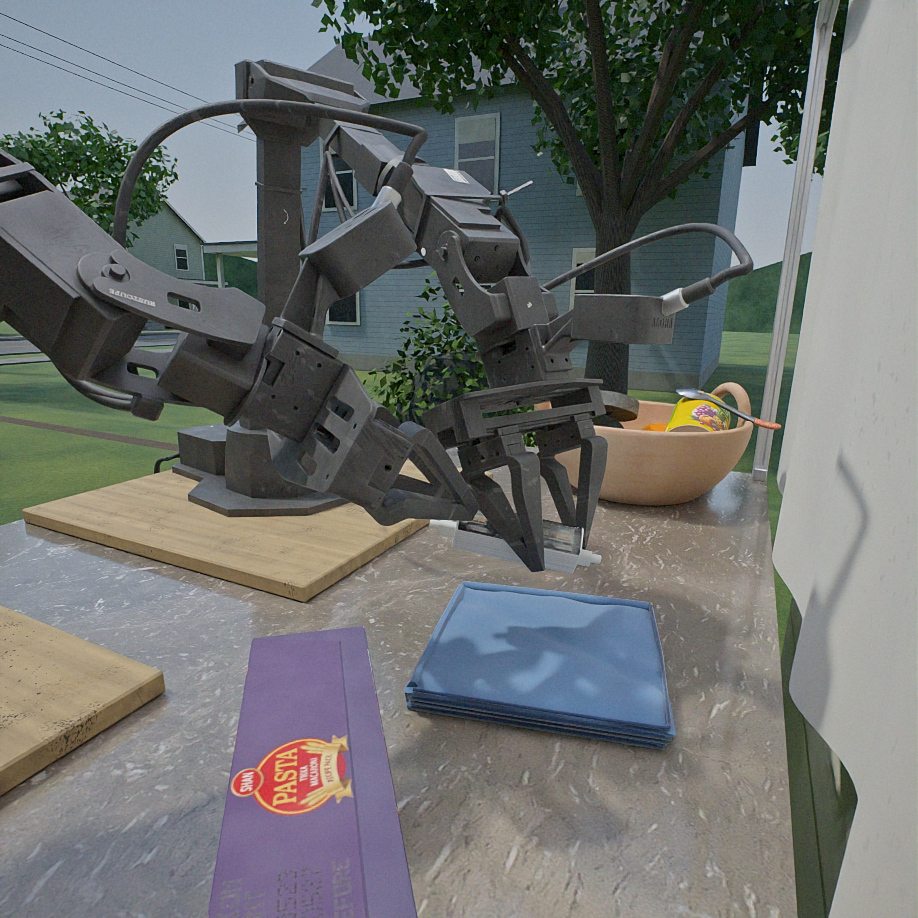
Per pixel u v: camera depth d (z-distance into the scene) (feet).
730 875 0.830
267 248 2.050
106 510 2.104
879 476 0.970
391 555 1.900
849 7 2.210
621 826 0.910
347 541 1.872
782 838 0.891
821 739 1.577
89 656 1.231
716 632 1.476
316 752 0.472
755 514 2.359
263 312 0.929
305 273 0.935
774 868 0.842
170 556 1.782
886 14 1.331
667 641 1.431
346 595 1.630
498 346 1.247
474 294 1.203
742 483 2.791
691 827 0.909
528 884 0.814
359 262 0.901
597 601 1.508
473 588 1.572
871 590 0.981
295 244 2.106
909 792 0.547
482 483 1.228
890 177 1.217
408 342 14.357
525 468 1.123
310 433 0.952
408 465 2.793
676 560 1.904
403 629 1.463
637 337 1.012
